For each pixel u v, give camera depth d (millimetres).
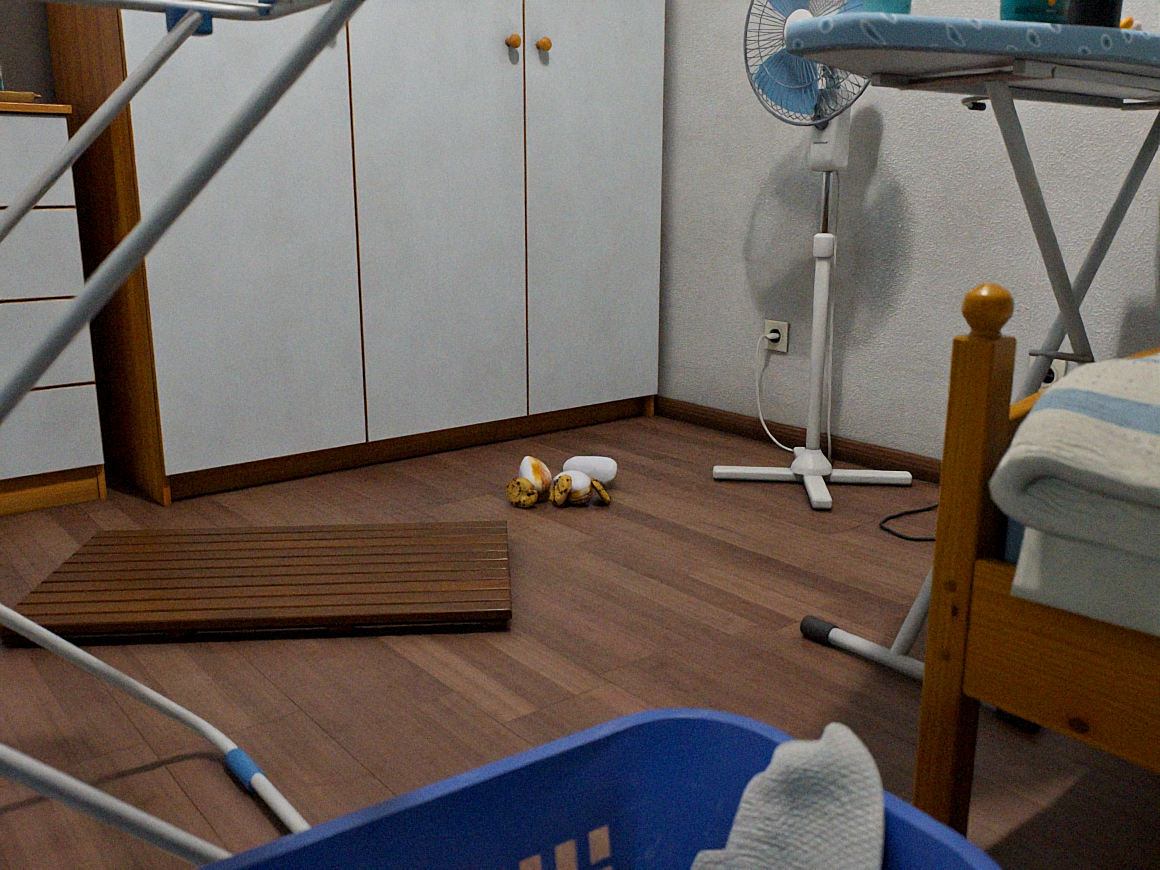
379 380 2571
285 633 1662
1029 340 2265
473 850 805
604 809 875
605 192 2908
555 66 2726
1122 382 897
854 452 2660
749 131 2793
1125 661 912
